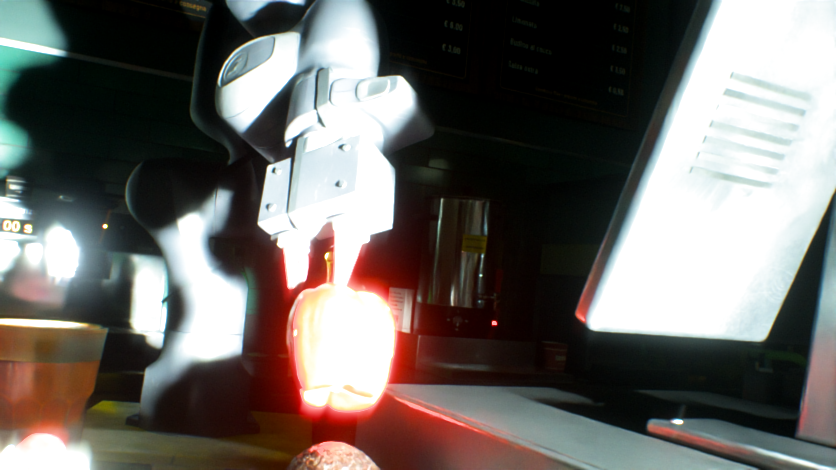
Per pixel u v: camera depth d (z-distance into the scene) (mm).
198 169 1100
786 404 843
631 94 3010
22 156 2062
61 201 1744
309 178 638
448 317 2235
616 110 2973
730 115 424
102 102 2156
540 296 2647
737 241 468
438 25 2618
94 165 2143
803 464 422
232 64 758
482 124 2734
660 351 3063
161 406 1071
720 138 428
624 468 415
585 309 455
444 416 533
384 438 605
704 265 464
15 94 2056
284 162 667
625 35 3000
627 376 2309
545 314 2611
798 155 457
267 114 740
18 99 2059
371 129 673
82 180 2024
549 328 2584
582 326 2442
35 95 2079
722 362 3221
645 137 429
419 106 657
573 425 539
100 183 2042
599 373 2365
